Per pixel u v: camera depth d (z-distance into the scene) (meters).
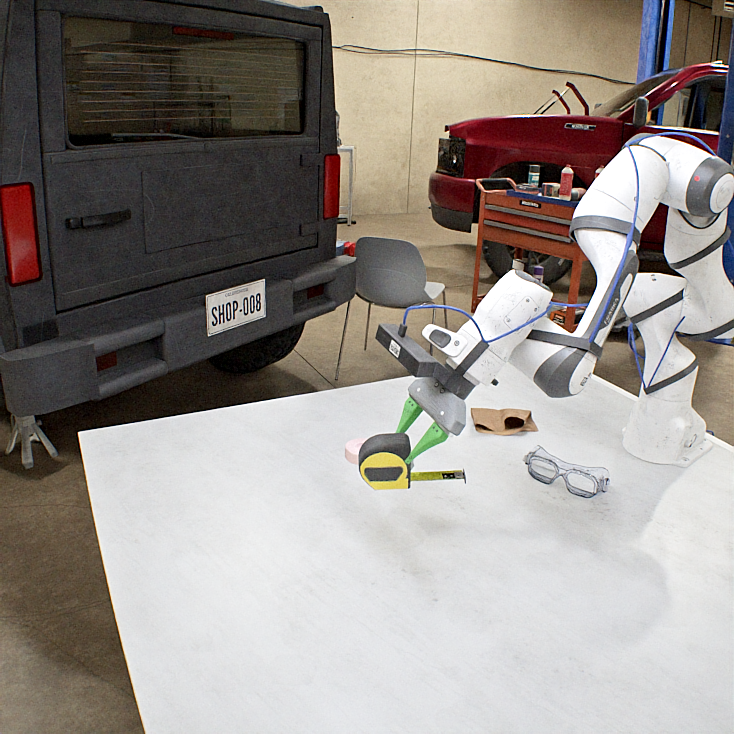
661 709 0.742
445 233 7.917
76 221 1.855
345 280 2.988
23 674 1.558
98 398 1.964
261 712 0.728
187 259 2.318
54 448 2.635
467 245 7.280
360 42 8.106
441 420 0.974
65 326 1.950
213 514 1.107
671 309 1.248
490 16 8.843
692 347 4.379
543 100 9.775
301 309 2.787
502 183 5.734
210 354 2.346
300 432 1.409
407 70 8.552
